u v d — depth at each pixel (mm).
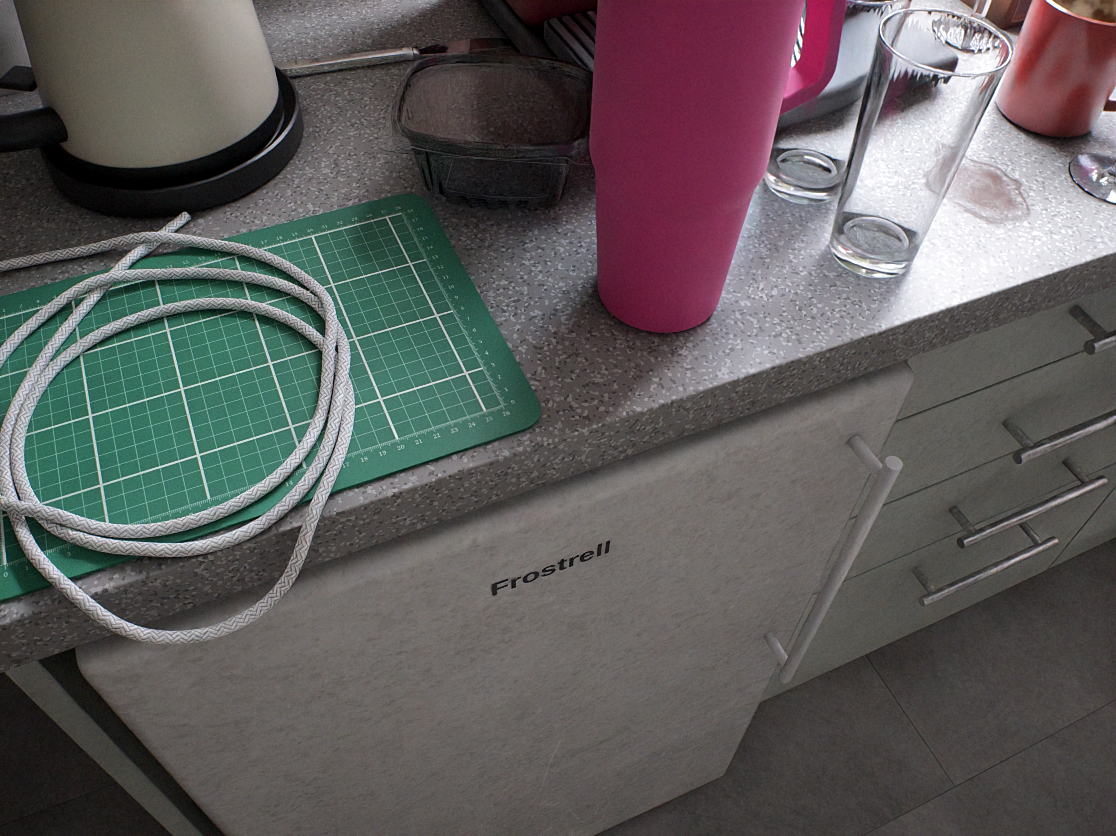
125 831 1221
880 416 647
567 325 560
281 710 599
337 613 541
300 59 728
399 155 664
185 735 572
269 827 734
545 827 1064
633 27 411
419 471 489
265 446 494
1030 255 612
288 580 463
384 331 550
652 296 531
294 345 541
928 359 703
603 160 478
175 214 614
